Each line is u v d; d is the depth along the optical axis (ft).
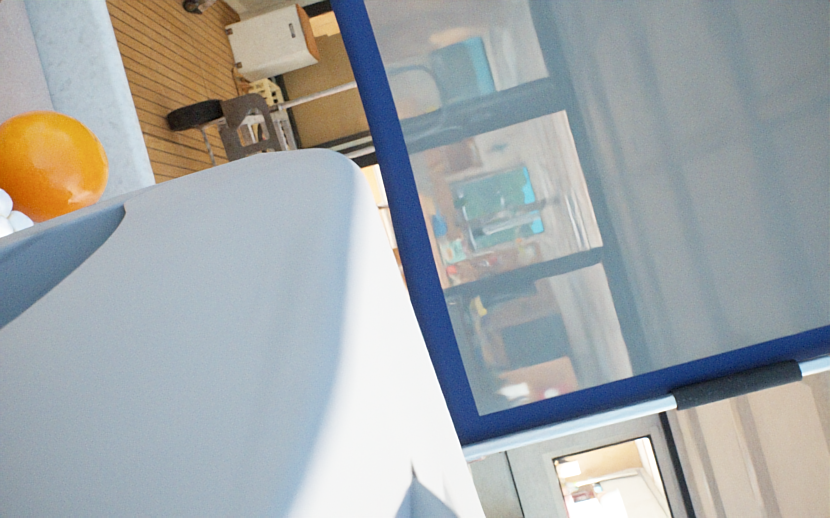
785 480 9.571
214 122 10.765
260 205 0.211
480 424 2.103
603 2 2.164
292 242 0.178
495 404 2.082
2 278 0.270
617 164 2.083
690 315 2.000
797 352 2.041
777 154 2.006
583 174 2.091
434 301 2.059
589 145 2.121
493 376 2.058
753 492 11.340
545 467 16.638
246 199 0.222
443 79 2.219
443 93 2.221
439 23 2.188
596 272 2.012
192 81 12.609
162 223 0.225
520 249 2.053
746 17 2.138
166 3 12.410
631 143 2.098
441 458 0.205
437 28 2.192
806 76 2.073
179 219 0.224
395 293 0.207
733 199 1.993
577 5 2.169
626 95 2.149
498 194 2.118
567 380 2.057
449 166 2.177
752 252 1.971
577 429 2.059
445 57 2.211
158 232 0.217
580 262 2.021
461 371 2.058
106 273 0.197
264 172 0.256
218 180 0.274
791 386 8.368
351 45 2.207
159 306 0.168
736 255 1.975
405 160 2.207
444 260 2.080
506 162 2.150
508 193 2.113
